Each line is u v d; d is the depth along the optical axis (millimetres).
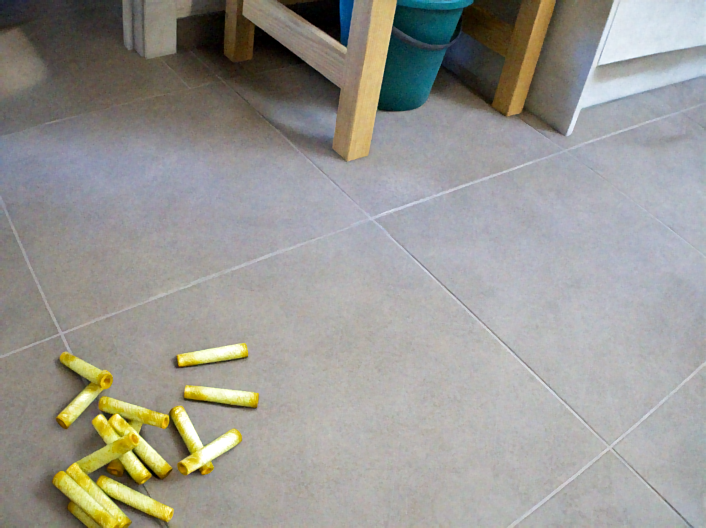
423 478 671
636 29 1157
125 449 592
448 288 885
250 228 916
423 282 887
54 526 568
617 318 890
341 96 1017
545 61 1220
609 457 718
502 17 1264
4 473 596
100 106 1095
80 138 1019
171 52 1264
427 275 898
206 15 1261
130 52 1253
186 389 692
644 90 1471
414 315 840
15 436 629
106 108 1095
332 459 674
